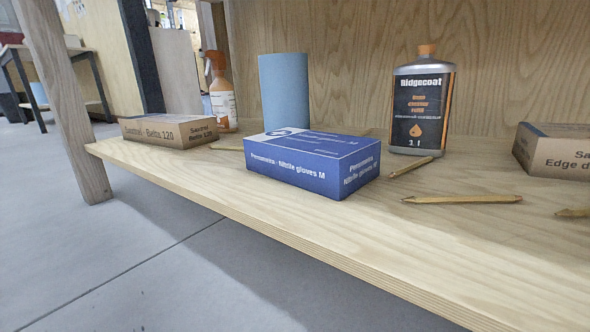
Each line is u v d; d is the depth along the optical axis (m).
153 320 0.405
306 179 0.370
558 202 0.306
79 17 2.516
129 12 1.934
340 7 0.821
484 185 0.360
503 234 0.253
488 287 0.194
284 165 0.397
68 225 0.705
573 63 0.547
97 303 0.443
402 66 0.468
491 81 0.640
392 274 0.212
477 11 0.619
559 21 0.542
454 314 0.187
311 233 0.273
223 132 0.833
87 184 0.799
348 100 0.896
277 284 0.462
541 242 0.239
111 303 0.442
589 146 0.340
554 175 0.367
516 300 0.182
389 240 0.254
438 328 0.367
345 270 0.243
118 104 2.535
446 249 0.237
